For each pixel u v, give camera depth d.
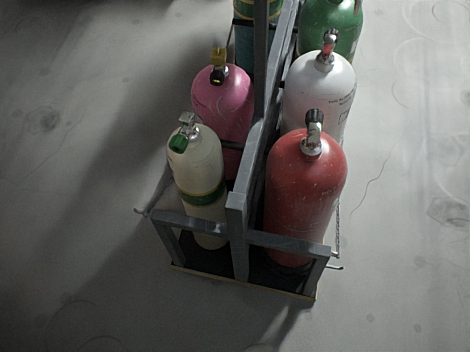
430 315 1.335
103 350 1.307
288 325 1.331
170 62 1.974
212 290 1.397
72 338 1.328
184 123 0.886
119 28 2.112
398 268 1.419
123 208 1.570
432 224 1.501
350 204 1.553
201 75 1.166
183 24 2.116
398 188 1.583
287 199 0.907
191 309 1.366
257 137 0.989
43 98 1.874
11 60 2.010
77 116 1.814
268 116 1.225
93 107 1.838
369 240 1.476
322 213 0.957
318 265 1.061
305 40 1.215
